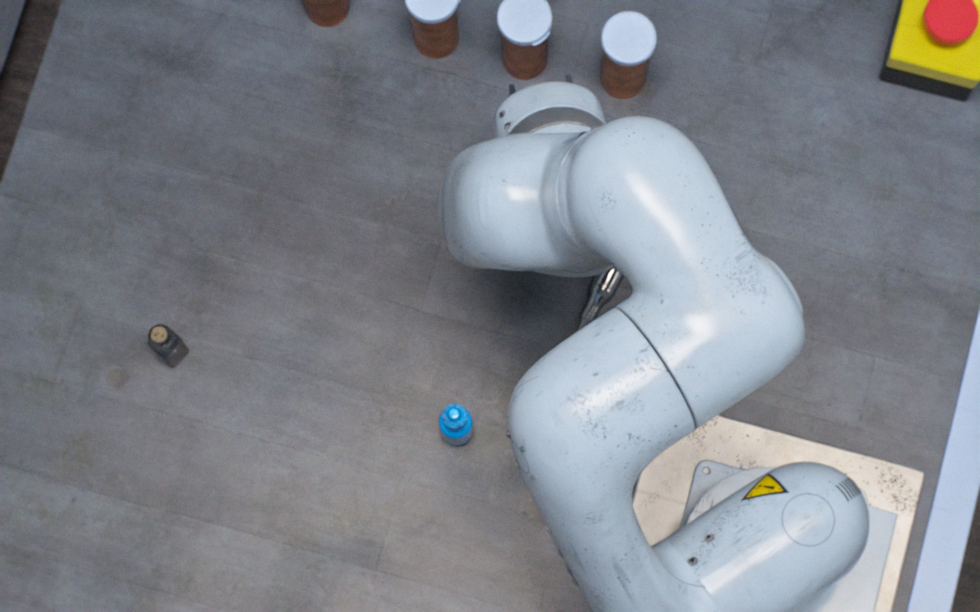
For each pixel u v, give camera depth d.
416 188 1.663
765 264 1.178
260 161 1.669
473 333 1.639
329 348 1.638
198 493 1.616
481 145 1.320
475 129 1.673
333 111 1.676
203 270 1.651
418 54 1.685
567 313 1.642
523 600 1.598
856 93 1.676
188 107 1.678
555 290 1.646
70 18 1.694
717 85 1.678
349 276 1.649
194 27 1.691
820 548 1.309
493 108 1.676
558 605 1.597
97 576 1.604
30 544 1.609
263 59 1.685
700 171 1.173
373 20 1.691
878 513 1.517
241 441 1.624
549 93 1.482
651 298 1.175
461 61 1.684
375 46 1.687
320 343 1.639
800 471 1.330
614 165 1.167
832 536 1.310
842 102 1.675
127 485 1.618
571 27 1.689
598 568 1.223
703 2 1.692
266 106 1.678
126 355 1.638
